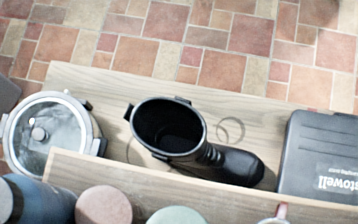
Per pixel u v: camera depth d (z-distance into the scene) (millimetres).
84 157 724
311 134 1138
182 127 1167
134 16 2439
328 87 2203
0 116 2257
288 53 2281
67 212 605
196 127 1108
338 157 1111
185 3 2429
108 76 1376
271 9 2366
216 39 2346
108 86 1366
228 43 2333
